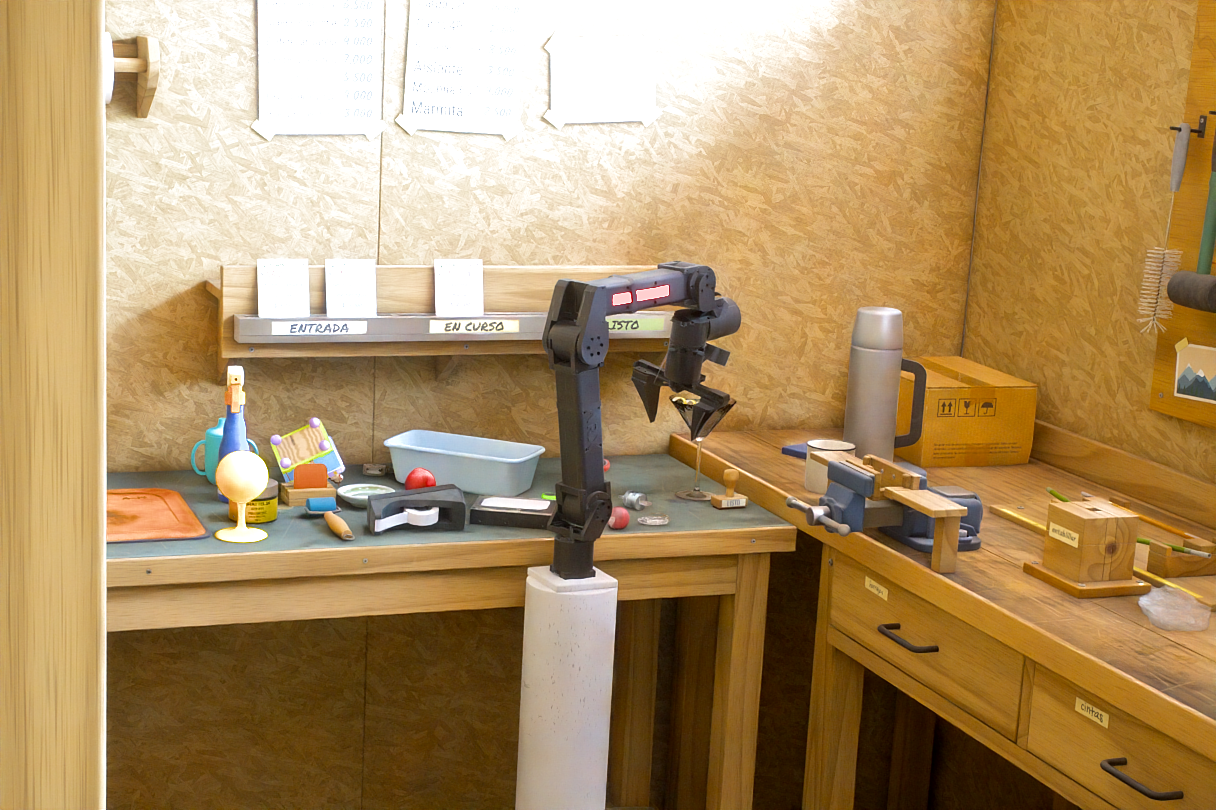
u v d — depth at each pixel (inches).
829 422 153.25
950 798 159.50
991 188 151.21
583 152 141.70
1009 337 149.52
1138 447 135.37
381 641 144.97
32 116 19.32
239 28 131.82
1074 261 141.57
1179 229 129.45
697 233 146.03
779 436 149.52
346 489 130.73
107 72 123.52
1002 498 133.03
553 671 118.89
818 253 149.68
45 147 19.43
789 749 158.69
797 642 156.72
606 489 119.32
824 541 126.25
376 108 135.86
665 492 137.03
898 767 160.02
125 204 131.92
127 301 133.38
